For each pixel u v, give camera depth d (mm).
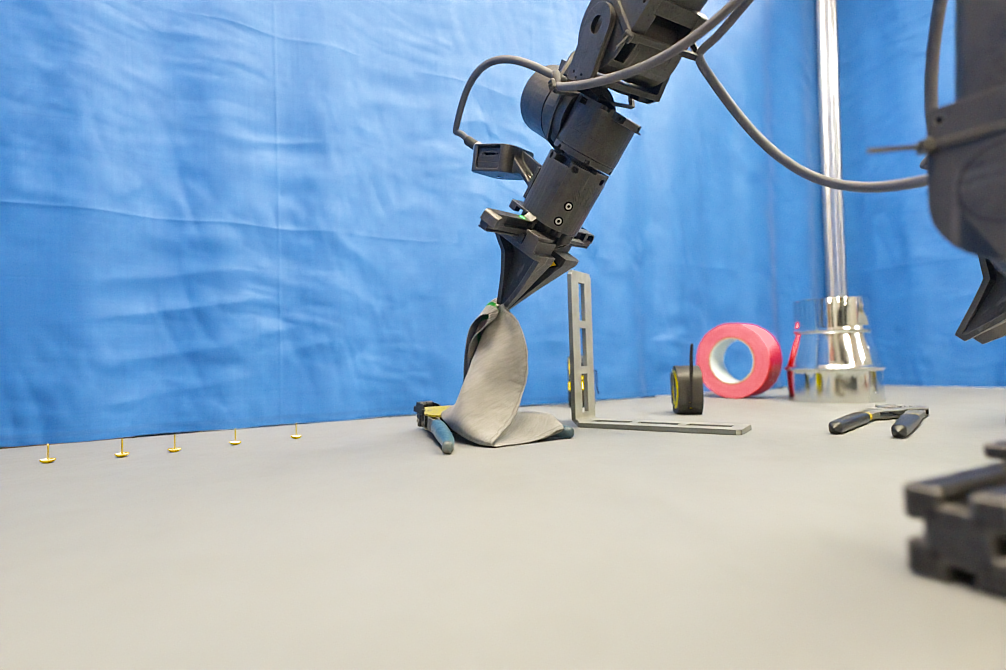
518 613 172
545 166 495
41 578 218
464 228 891
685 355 1132
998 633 157
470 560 218
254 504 318
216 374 712
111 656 156
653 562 211
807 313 890
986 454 240
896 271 1271
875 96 1316
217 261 719
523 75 982
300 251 774
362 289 810
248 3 756
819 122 1404
